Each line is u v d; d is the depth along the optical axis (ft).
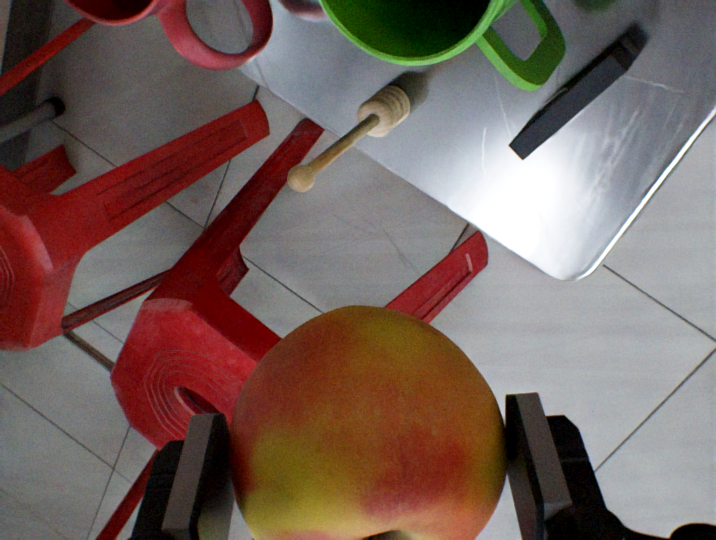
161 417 3.994
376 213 4.784
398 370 0.577
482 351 4.913
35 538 8.125
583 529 0.501
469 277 4.486
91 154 5.504
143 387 3.944
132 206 4.178
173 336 3.694
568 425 0.617
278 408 0.585
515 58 1.181
